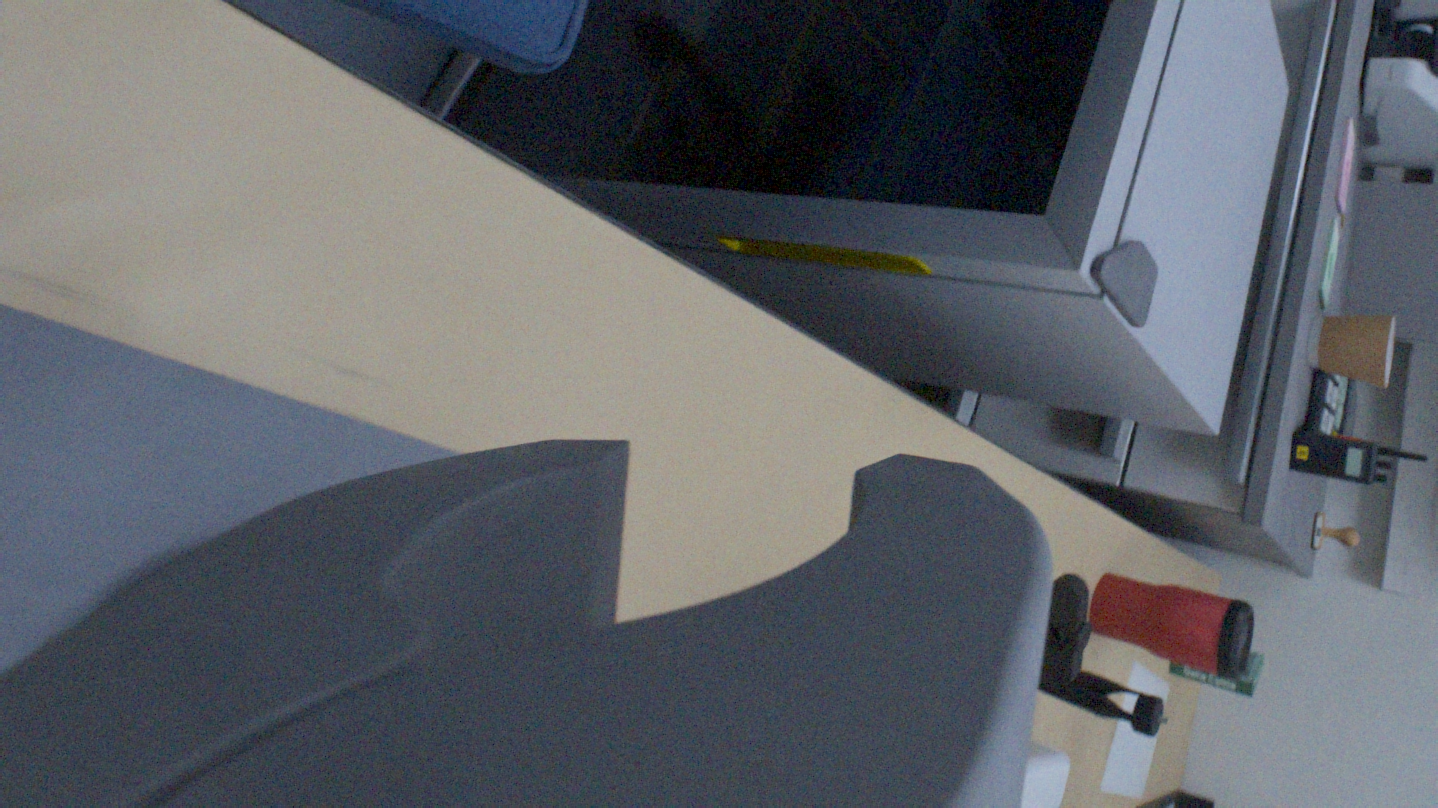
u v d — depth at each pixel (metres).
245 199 0.257
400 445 0.298
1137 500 1.179
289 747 0.054
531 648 0.067
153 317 0.242
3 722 0.053
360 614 0.068
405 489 0.093
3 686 0.055
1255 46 0.921
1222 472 1.061
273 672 0.060
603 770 0.055
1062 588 0.729
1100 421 1.145
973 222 0.600
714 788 0.055
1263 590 1.498
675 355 0.404
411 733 0.056
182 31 0.241
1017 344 0.777
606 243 0.366
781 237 0.655
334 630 0.065
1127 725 1.098
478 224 0.318
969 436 0.662
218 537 0.076
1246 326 1.139
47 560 0.225
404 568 0.078
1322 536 1.420
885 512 0.103
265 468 0.265
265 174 0.261
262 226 0.261
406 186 0.296
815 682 0.067
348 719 0.057
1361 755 1.343
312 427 0.275
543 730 0.058
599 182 0.758
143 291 0.239
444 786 0.052
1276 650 1.449
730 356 0.435
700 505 0.427
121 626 0.063
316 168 0.272
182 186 0.244
